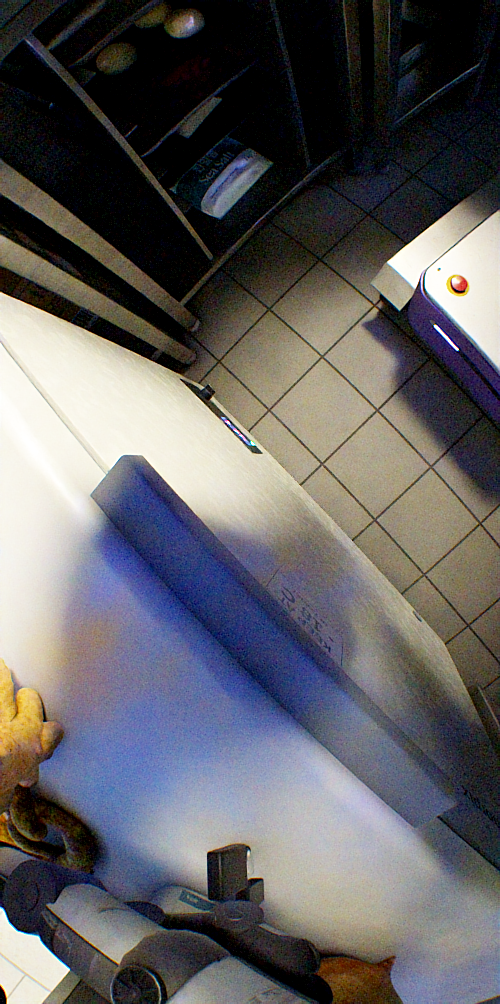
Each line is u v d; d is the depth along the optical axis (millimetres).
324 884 203
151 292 787
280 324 1001
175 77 493
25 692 230
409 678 458
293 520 624
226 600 212
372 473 987
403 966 197
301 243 959
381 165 829
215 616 215
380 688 358
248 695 203
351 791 195
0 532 230
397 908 192
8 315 342
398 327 926
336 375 982
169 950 69
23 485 221
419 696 433
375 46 457
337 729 205
